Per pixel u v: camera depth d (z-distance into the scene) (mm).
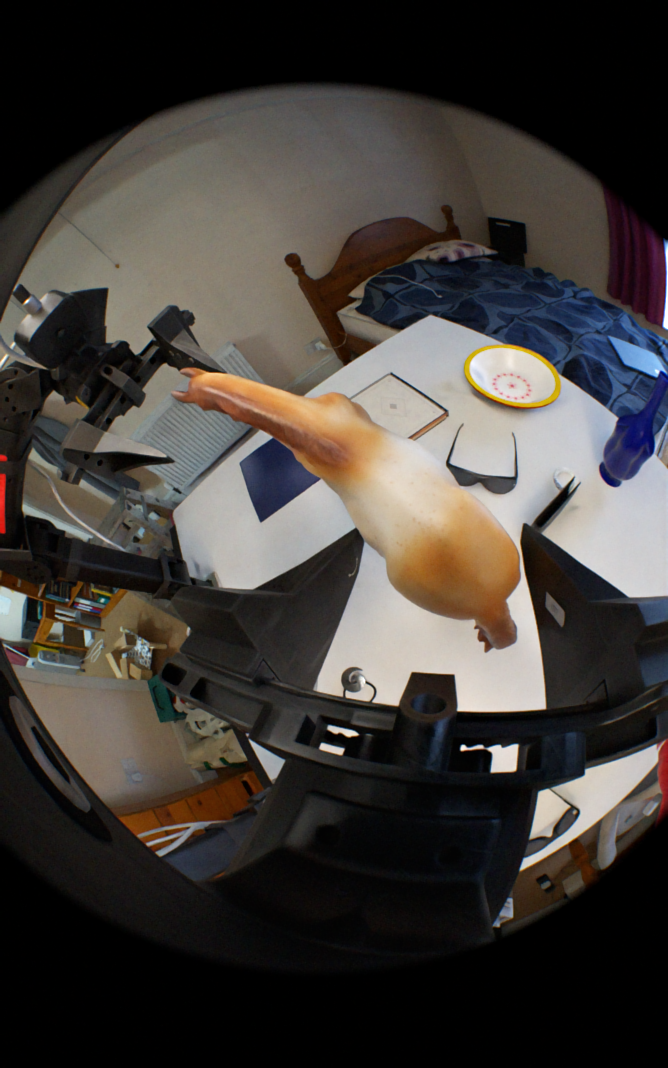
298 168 584
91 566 322
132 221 528
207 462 1907
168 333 146
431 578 93
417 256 1165
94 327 142
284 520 568
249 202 734
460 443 465
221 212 733
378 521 106
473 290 972
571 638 54
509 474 404
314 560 104
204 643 77
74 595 1793
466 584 90
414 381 567
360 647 412
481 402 474
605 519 296
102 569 338
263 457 668
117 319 963
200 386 101
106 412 156
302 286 1256
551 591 69
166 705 1186
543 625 74
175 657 84
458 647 350
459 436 471
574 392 380
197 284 1059
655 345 381
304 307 1474
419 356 592
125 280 811
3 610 1575
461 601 94
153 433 1379
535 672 282
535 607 82
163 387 1447
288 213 876
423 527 93
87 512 1708
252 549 576
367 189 804
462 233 1203
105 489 1531
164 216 603
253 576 549
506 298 887
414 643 380
